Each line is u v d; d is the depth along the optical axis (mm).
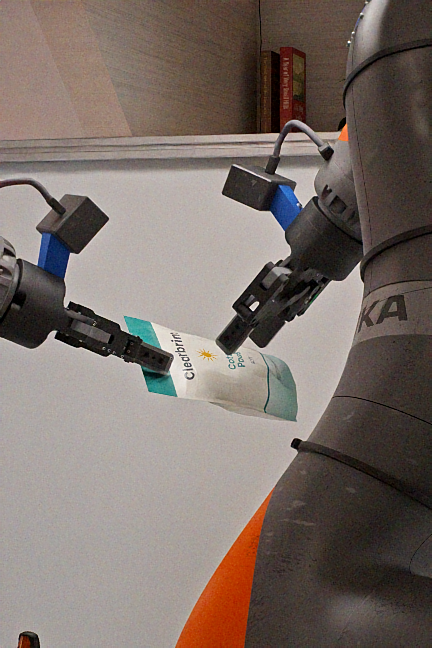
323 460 753
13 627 2072
